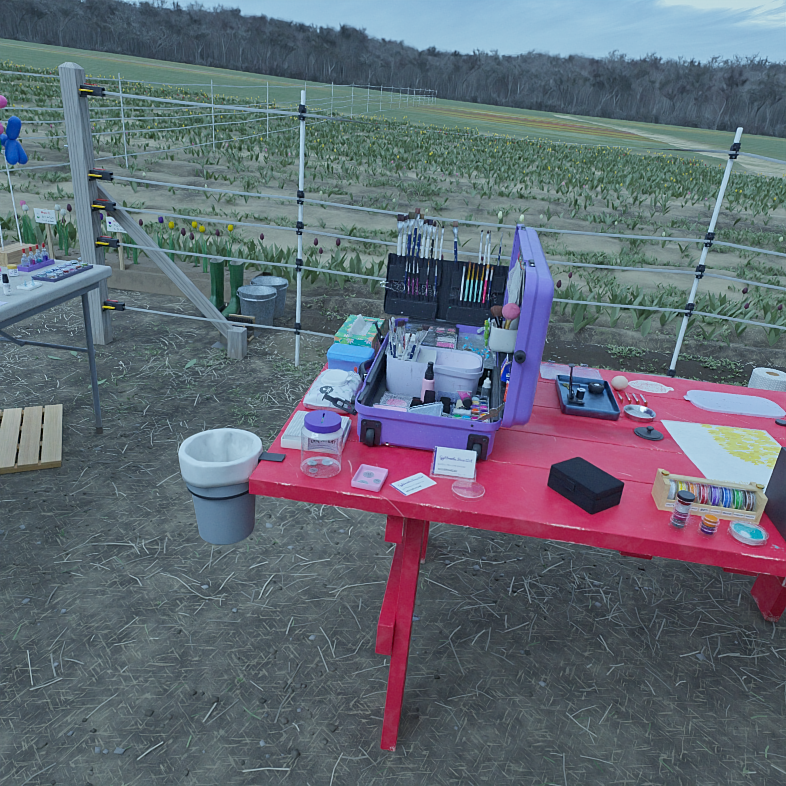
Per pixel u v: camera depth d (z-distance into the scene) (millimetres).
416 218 2017
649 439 1659
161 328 4285
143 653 1845
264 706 1718
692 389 2009
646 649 2019
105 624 1931
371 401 1665
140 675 1777
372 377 1632
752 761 1699
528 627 2059
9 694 1696
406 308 2087
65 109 3423
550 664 1929
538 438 1615
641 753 1688
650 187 15757
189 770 1546
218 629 1946
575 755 1665
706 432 1729
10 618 1927
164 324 4361
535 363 1368
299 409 1653
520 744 1679
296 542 2351
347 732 1668
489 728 1714
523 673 1890
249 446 1494
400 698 1590
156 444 2907
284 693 1759
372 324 2072
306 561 2259
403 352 1676
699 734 1757
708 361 4313
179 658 1838
